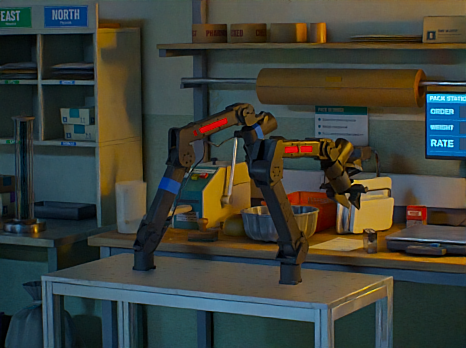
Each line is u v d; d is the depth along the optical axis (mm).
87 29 5094
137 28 5331
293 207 4658
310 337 5160
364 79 4731
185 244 4497
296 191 5016
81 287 4128
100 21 5454
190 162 4277
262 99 4932
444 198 4811
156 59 5352
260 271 4218
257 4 5127
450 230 4400
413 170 4906
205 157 5253
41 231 5051
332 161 4081
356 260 4221
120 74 5234
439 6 4800
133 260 4440
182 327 5416
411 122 4891
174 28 5301
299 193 5018
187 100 5306
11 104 5478
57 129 5323
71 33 5131
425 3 4823
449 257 4172
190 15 5263
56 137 5319
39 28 5194
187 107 5309
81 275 4187
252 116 4367
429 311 4929
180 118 5328
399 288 4974
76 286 4137
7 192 5500
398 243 4269
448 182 4798
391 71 4712
